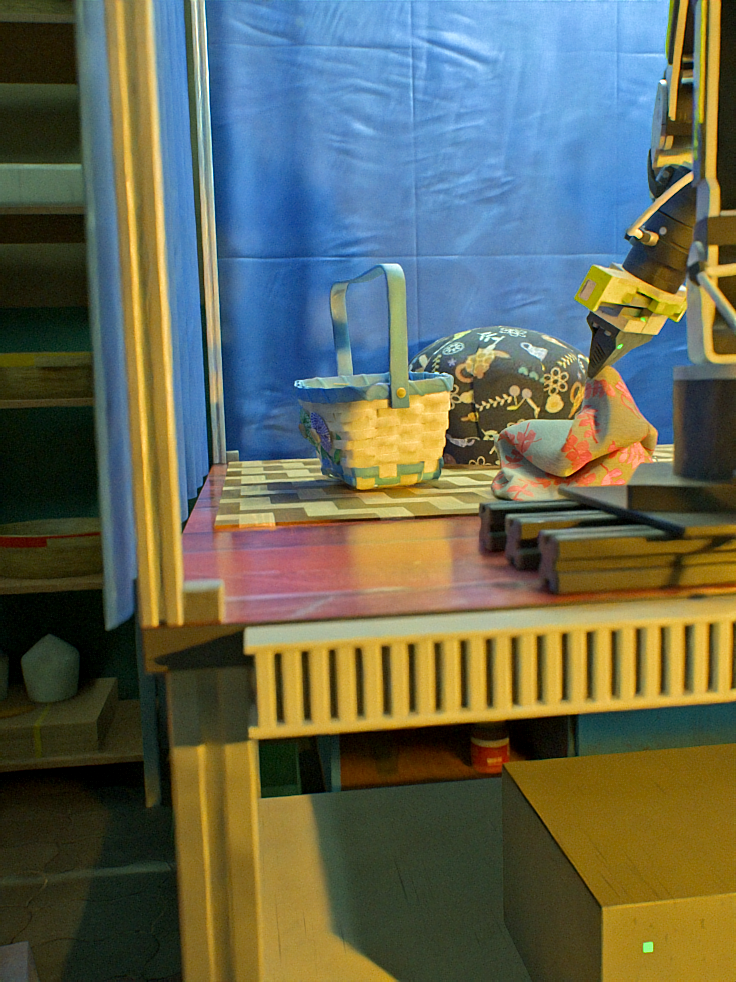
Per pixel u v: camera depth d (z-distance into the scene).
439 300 1.422
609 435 0.792
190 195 1.146
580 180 1.430
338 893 1.142
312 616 0.436
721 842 0.852
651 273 0.776
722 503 0.496
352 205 1.390
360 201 1.393
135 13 0.393
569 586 0.463
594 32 1.406
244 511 0.801
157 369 0.411
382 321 1.423
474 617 0.437
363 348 1.421
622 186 1.446
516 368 1.129
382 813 1.352
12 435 2.139
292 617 0.435
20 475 2.152
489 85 1.402
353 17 1.359
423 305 1.422
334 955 1.017
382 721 0.412
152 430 0.418
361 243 1.401
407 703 0.417
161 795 1.949
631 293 0.776
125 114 0.398
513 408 1.140
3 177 1.744
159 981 1.332
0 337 2.110
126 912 1.512
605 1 1.404
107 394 0.420
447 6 1.374
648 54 1.426
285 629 0.425
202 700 0.451
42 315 2.117
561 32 1.407
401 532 0.679
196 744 0.444
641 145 1.443
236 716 0.445
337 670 0.409
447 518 0.744
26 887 1.599
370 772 1.850
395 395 0.892
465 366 1.152
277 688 0.408
